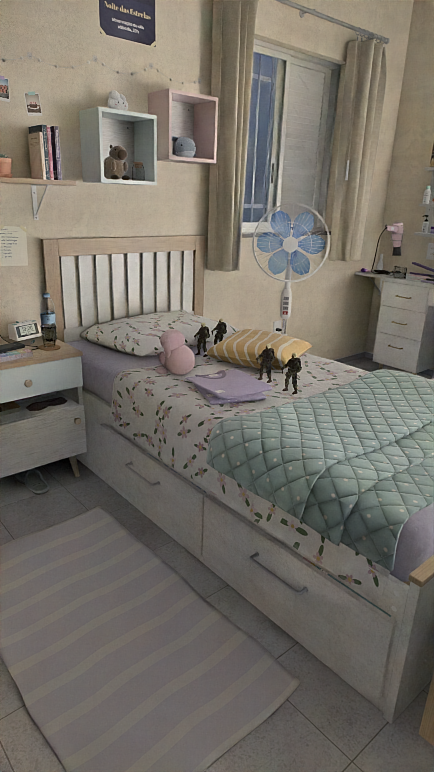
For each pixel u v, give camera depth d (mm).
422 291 3474
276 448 1416
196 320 2582
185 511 1838
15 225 2278
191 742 1248
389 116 3755
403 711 1353
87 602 1669
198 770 1187
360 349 4390
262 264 3341
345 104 3328
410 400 1828
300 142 3382
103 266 2577
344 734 1289
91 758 1205
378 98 3408
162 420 1879
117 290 2667
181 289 2973
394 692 1288
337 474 1311
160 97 2434
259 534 1543
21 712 1316
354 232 3630
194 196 2849
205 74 2678
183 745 1241
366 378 2045
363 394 1873
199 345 2385
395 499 1242
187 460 1787
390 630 1235
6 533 2001
